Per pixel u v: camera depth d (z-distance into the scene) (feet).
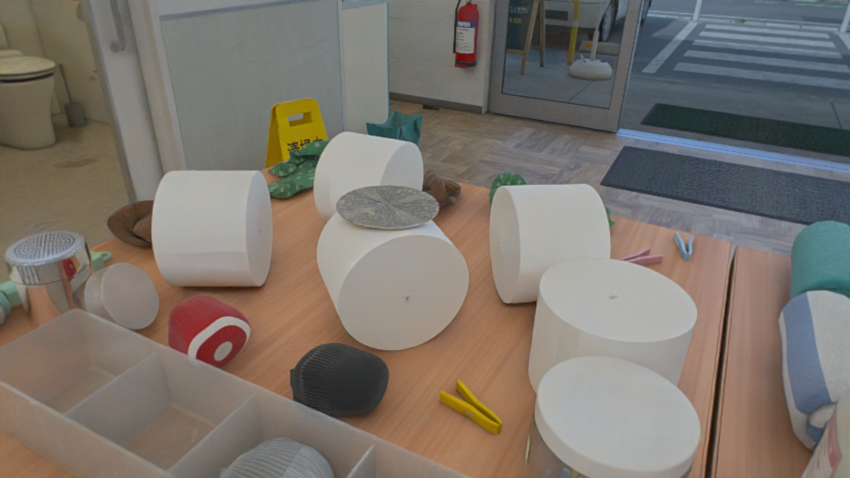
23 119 10.506
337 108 9.408
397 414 1.651
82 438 1.549
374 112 10.542
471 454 1.530
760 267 2.441
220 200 1.975
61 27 11.778
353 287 1.723
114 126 6.447
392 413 1.654
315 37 8.494
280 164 3.188
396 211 1.818
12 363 1.806
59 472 1.451
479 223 2.754
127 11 6.221
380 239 1.707
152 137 6.880
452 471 1.480
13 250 1.776
